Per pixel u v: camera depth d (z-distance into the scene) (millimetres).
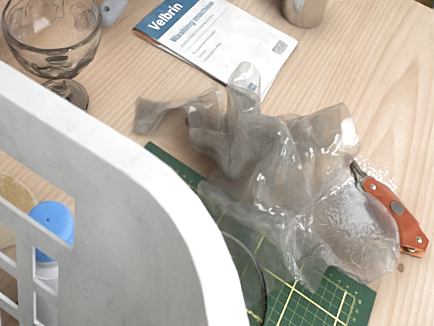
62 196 540
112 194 258
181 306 235
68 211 391
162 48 713
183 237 231
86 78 656
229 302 215
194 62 700
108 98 640
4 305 349
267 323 484
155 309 259
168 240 241
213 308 212
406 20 867
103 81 657
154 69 688
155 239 249
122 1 714
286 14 806
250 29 768
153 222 247
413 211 605
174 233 236
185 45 720
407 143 677
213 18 771
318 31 805
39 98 270
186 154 603
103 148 256
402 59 794
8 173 547
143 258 260
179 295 237
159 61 699
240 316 212
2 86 271
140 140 605
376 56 788
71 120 264
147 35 723
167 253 243
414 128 698
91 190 264
